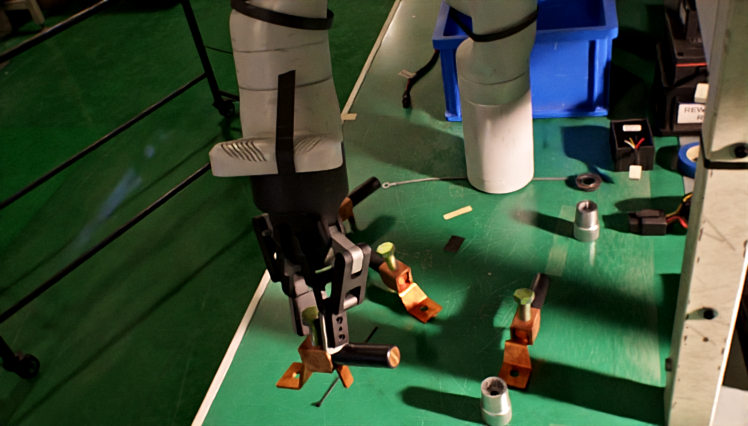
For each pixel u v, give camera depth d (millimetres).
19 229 2577
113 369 1994
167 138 2881
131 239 2423
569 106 1120
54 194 2711
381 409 783
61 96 3325
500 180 1002
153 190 2621
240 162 498
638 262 880
